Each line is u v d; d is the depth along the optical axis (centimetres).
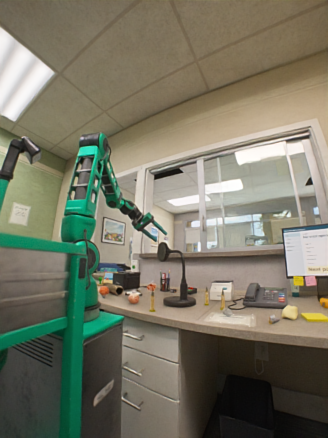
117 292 109.0
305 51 120.9
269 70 140.7
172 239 627.9
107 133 234.7
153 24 110.8
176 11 102.6
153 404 60.3
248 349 102.6
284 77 132.1
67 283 32.0
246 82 150.4
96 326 43.3
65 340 29.4
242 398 77.0
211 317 65.4
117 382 45.9
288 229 96.2
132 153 206.0
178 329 63.9
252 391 76.2
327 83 113.0
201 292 123.5
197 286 131.2
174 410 55.9
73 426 25.4
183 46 126.4
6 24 101.4
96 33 114.8
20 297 23.0
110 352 45.2
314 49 118.4
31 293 24.8
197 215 613.8
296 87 125.0
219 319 62.2
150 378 63.9
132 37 119.3
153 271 153.7
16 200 220.0
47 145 252.1
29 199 236.4
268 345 97.7
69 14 101.1
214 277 126.6
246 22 106.8
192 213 625.2
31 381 37.0
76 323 30.4
